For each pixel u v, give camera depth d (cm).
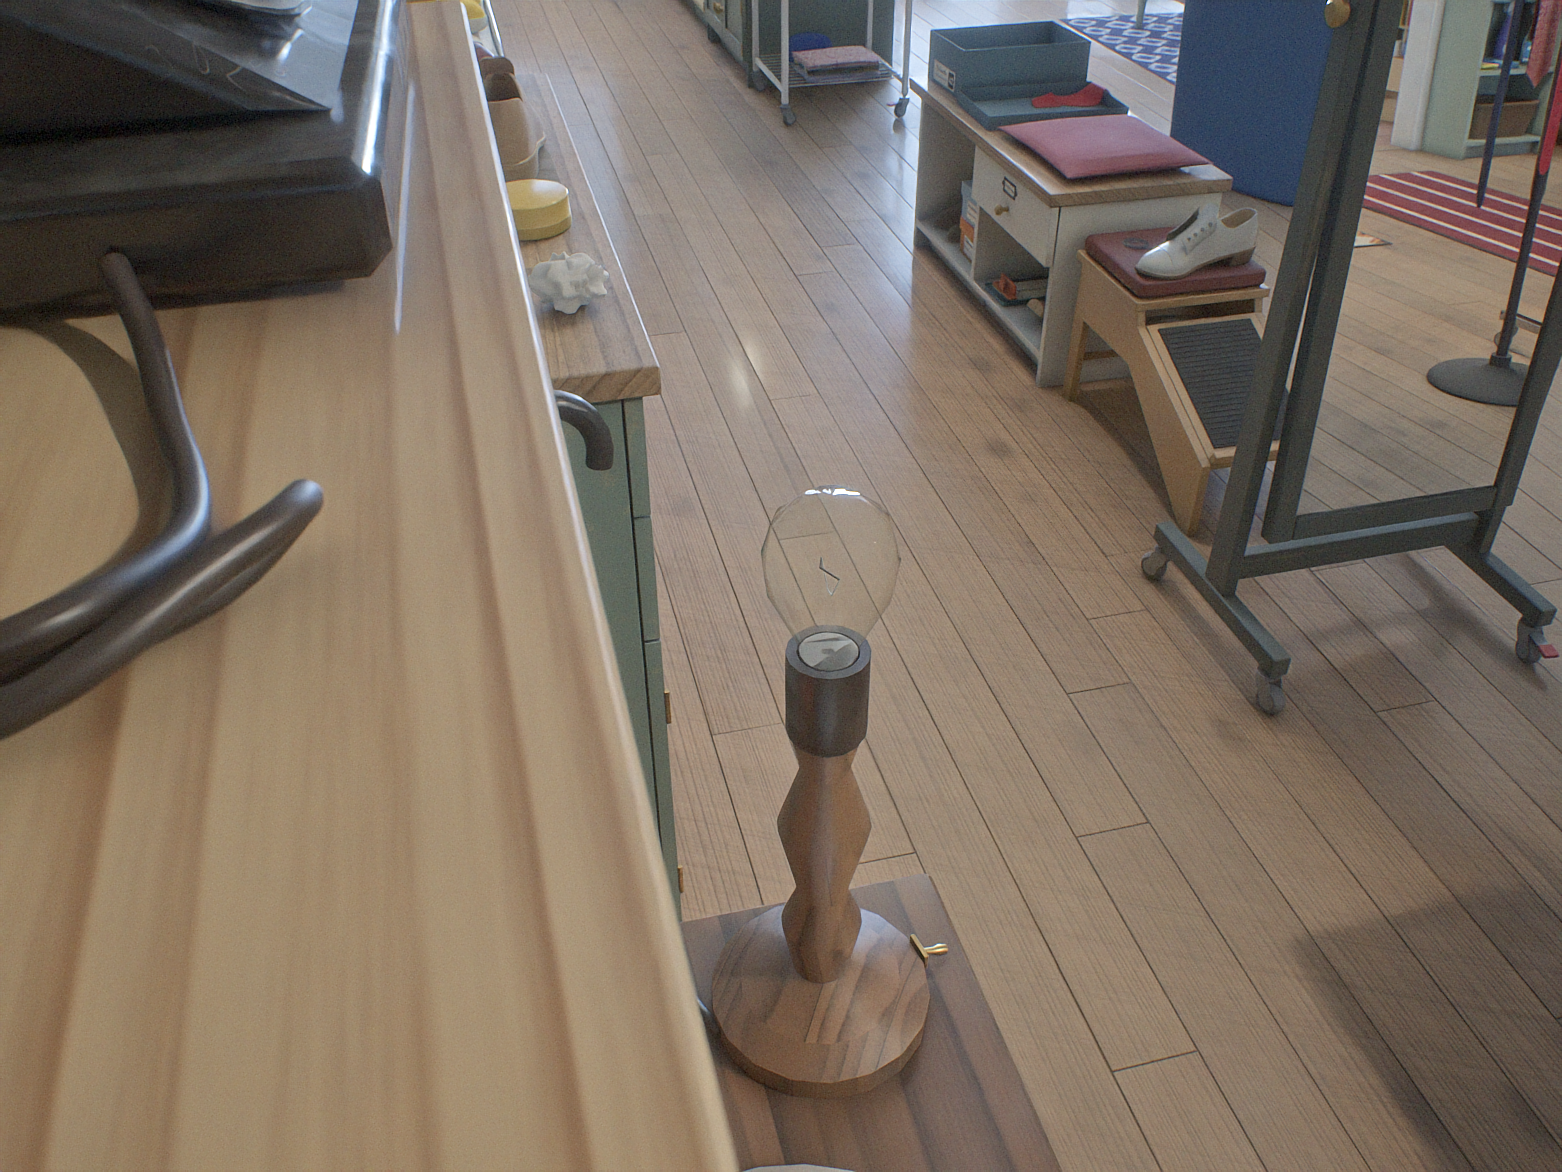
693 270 342.5
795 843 63.6
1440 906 171.1
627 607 127.9
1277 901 172.3
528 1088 11.6
